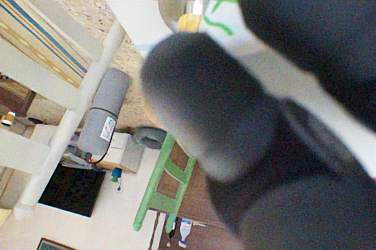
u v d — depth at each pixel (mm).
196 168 2355
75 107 476
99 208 3016
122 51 1509
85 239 2895
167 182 2384
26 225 3241
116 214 2912
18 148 408
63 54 1687
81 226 2985
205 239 2465
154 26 191
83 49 484
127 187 3022
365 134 85
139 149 3078
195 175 2327
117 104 1683
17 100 1801
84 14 1274
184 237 2414
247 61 111
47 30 1468
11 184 3641
